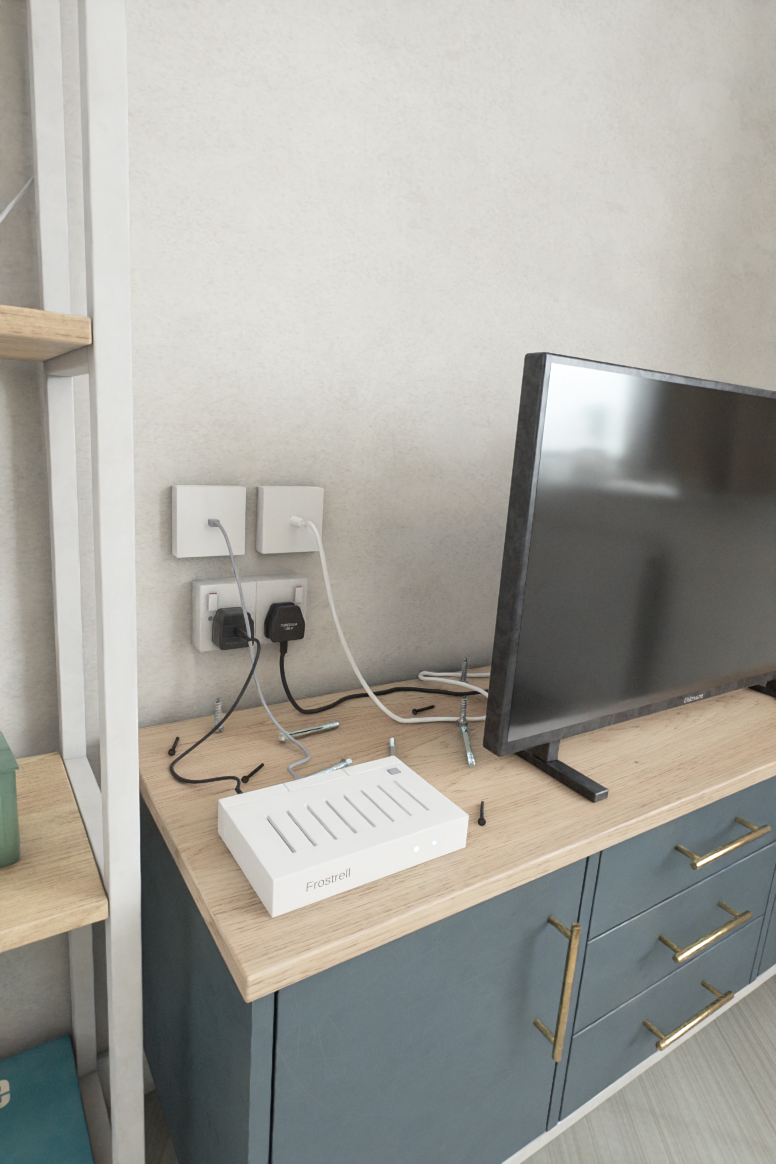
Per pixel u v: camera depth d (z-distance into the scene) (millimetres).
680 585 850
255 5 738
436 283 943
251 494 863
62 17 649
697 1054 1092
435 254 931
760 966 1021
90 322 448
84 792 701
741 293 1329
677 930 843
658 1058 896
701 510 839
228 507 827
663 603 839
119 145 434
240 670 910
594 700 805
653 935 811
